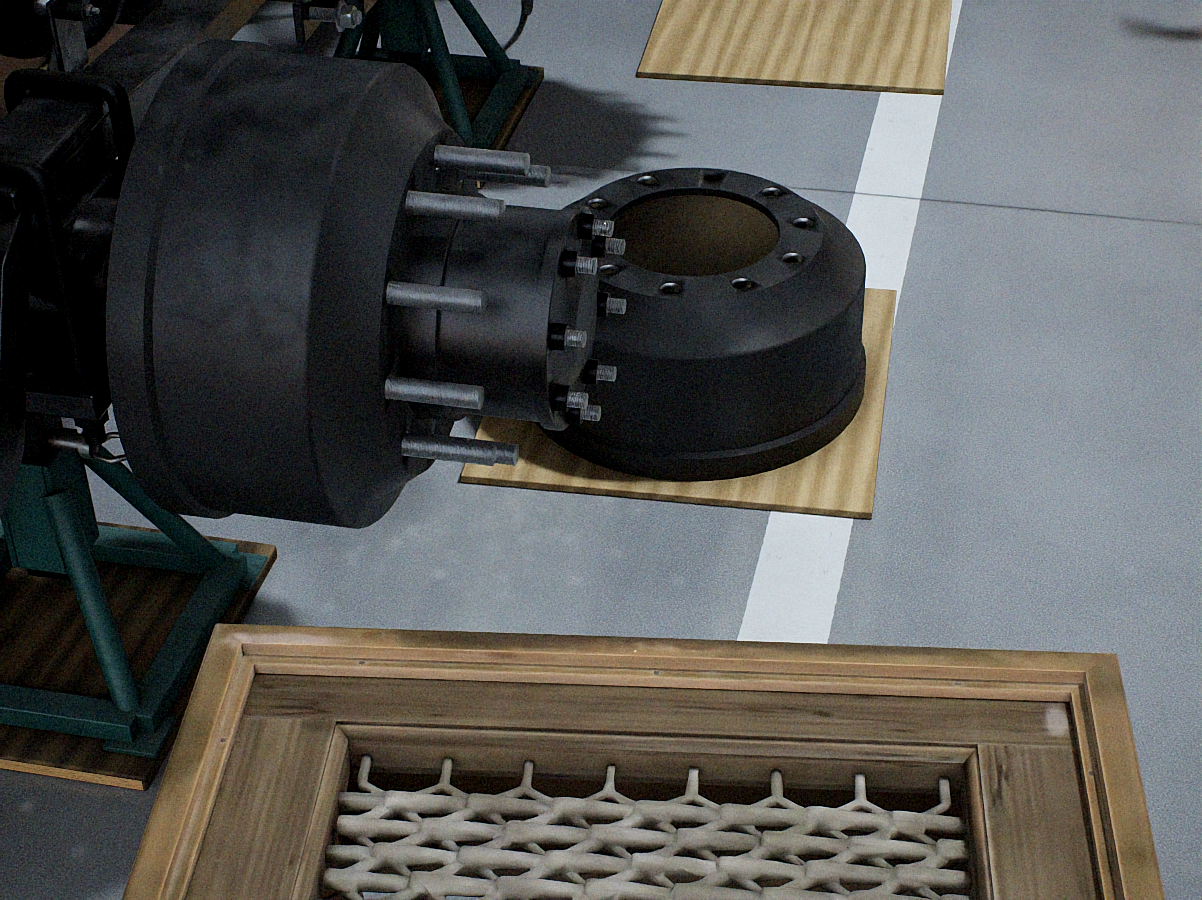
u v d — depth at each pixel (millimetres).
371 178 1813
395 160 1837
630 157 3283
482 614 2395
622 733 1611
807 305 2535
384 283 1803
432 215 1841
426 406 1915
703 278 2530
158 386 1808
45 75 2007
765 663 1641
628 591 2423
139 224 1777
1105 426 2669
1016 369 2778
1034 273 2975
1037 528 2502
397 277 1838
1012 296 2926
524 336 1846
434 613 2398
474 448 1901
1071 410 2699
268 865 1505
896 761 1592
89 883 2076
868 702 1630
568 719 1621
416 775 1731
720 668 1648
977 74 3492
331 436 1825
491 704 1637
